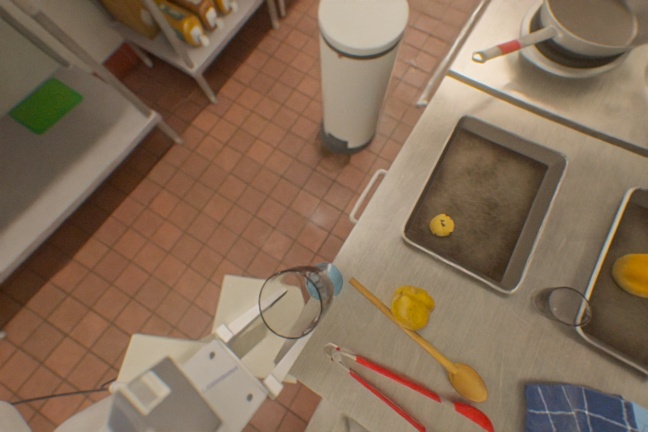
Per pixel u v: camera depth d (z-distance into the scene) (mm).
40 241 1165
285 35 1750
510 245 480
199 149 1539
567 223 492
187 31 1307
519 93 565
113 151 1247
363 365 432
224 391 238
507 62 585
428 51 1710
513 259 471
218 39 1414
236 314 1292
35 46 1299
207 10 1342
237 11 1461
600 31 569
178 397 162
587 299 433
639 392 424
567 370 431
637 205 498
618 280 455
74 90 1330
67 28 1358
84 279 1352
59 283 1348
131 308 1314
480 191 507
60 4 1300
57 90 1325
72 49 941
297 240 1398
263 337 1216
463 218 494
